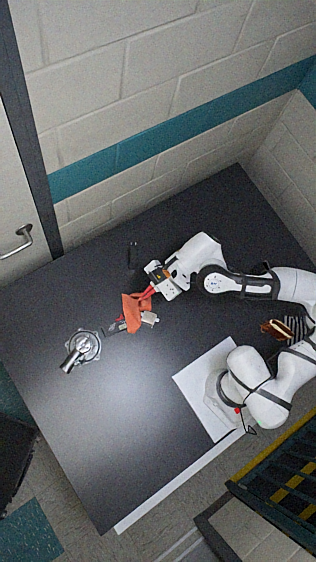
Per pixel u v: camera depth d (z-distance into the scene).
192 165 1.837
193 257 1.228
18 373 1.376
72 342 1.412
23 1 0.668
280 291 1.201
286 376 1.124
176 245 1.628
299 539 1.347
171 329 1.517
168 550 1.994
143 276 1.563
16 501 1.949
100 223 1.799
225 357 1.507
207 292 1.174
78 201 1.471
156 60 1.015
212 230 1.677
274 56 1.366
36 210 1.316
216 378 1.397
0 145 0.933
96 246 1.568
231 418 1.381
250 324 1.577
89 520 1.978
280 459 2.400
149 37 0.925
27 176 1.112
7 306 1.439
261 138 2.080
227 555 1.565
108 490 1.311
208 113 1.464
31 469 2.004
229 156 2.034
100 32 0.826
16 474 1.882
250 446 2.223
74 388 1.392
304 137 1.864
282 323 1.473
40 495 1.975
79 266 1.531
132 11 0.826
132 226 1.621
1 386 2.100
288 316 1.608
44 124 0.980
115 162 1.382
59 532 1.940
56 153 1.120
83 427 1.358
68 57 0.835
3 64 0.741
